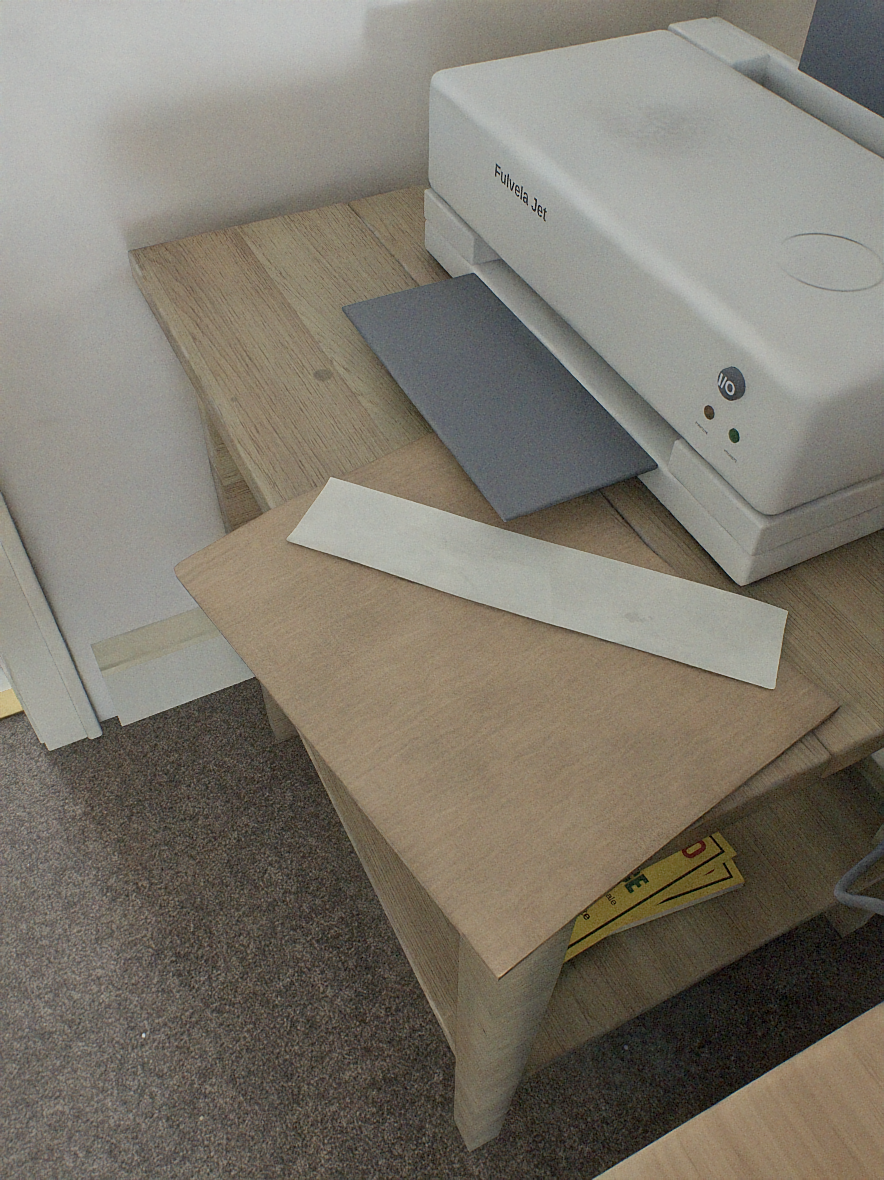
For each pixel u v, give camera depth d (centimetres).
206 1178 88.5
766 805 47.0
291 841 110.2
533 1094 93.7
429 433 61.4
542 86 63.5
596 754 46.0
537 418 58.0
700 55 67.5
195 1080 93.8
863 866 39.5
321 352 66.7
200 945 102.3
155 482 98.8
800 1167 21.2
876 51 60.7
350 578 52.8
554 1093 93.8
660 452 56.2
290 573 53.0
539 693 48.2
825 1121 21.8
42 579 100.7
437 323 64.1
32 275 78.9
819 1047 22.9
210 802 113.2
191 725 119.9
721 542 52.8
